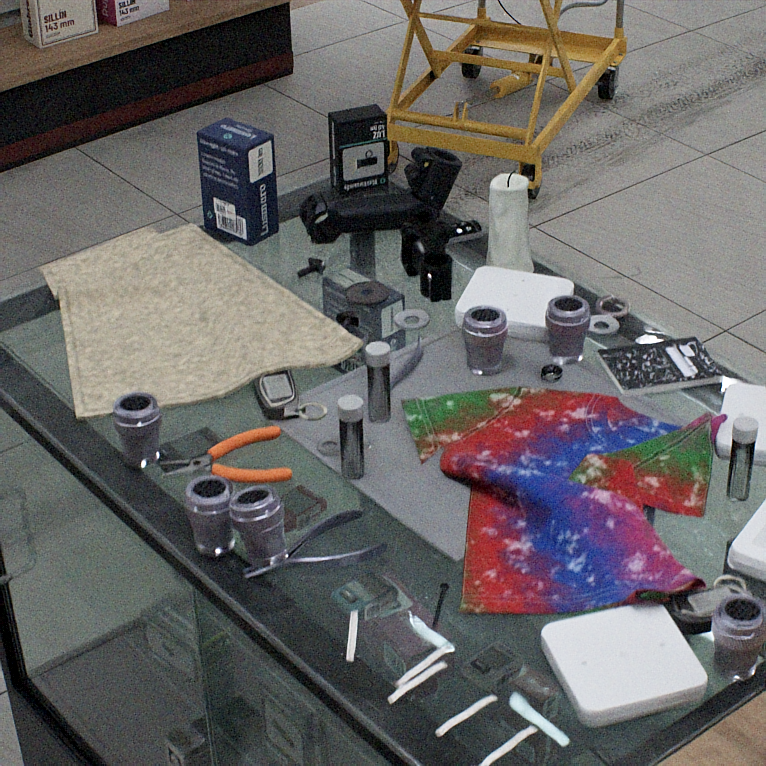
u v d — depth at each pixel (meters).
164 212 4.077
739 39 4.934
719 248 3.883
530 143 4.035
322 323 1.874
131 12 4.415
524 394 1.752
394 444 1.688
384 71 4.755
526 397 1.747
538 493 1.559
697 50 4.861
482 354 1.769
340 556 1.531
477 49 4.665
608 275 3.788
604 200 4.087
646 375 1.767
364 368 1.803
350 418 1.599
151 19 4.439
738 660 1.387
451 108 4.539
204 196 2.048
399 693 1.397
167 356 1.828
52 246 3.951
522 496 1.569
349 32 5.005
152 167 4.283
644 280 3.768
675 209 4.044
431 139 4.088
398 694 1.396
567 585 1.506
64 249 3.938
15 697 2.203
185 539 1.590
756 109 4.517
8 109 4.215
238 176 1.988
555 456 1.662
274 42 4.663
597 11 5.122
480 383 1.775
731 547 1.517
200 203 4.112
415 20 4.156
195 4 4.521
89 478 1.681
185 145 4.384
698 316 3.636
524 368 1.797
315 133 4.425
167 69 4.475
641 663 1.392
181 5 4.519
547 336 1.832
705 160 4.260
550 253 3.875
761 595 1.654
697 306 3.672
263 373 1.761
